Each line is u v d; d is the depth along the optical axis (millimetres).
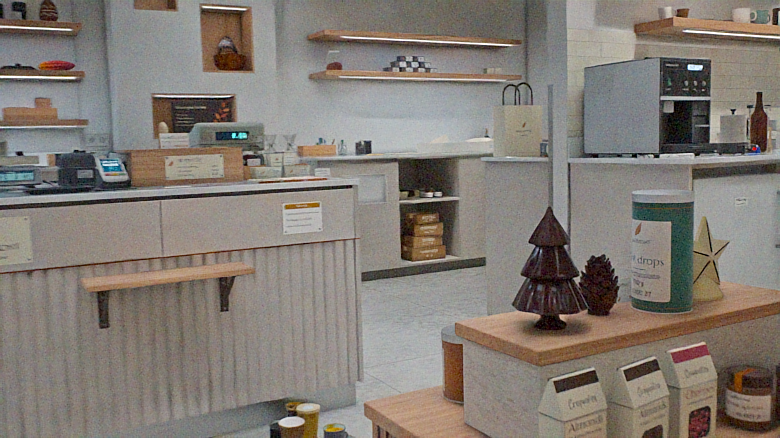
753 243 2909
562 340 1123
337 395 2797
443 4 6594
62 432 2283
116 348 2342
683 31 3356
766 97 3868
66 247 2246
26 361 2217
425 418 1300
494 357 1183
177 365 2440
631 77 2931
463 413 1318
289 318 2627
